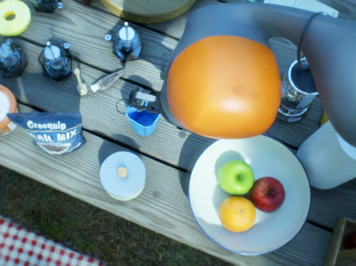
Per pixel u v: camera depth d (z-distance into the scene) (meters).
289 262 0.960
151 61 1.077
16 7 1.080
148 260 1.662
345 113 0.431
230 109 0.471
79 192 0.975
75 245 1.557
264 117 0.486
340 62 0.427
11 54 0.994
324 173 0.917
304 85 1.046
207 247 0.959
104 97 1.042
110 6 1.086
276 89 0.493
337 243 0.930
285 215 0.970
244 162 0.951
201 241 0.961
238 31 0.507
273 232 0.957
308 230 0.983
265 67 0.491
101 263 1.230
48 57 0.984
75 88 1.044
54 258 1.224
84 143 1.008
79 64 1.063
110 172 0.926
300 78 1.033
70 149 0.966
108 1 1.073
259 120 0.485
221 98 0.469
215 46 0.491
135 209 0.972
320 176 0.941
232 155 1.003
